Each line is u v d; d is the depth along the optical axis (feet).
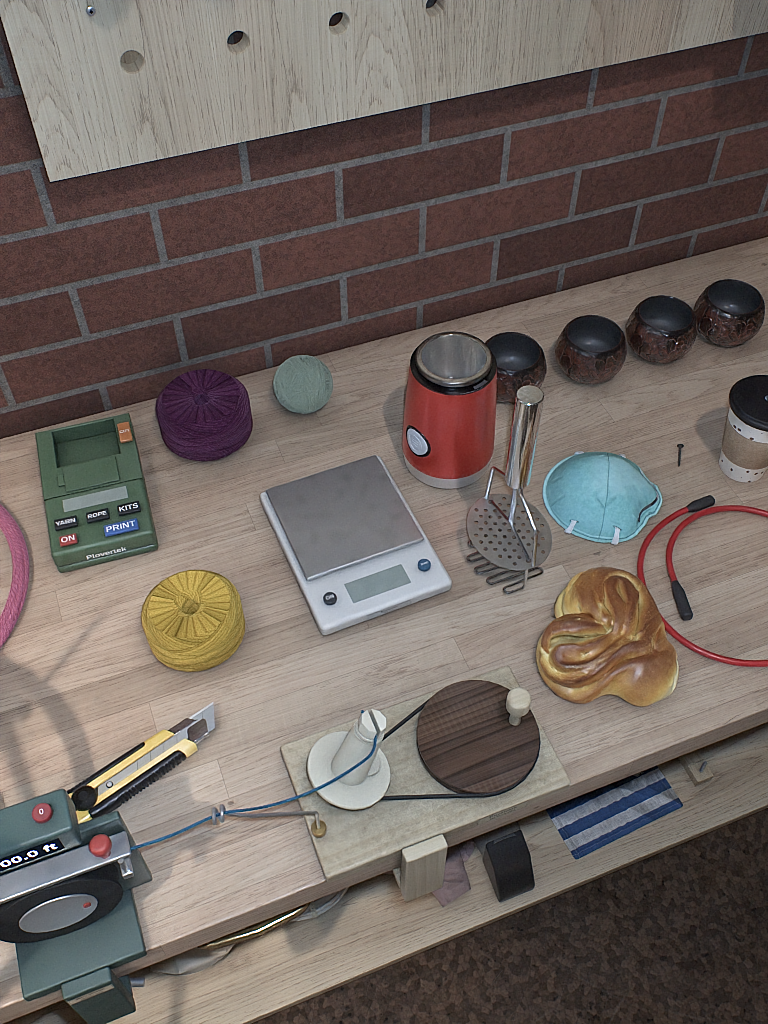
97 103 3.054
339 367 4.264
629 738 3.190
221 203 3.607
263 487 3.846
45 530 3.717
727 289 4.377
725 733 3.287
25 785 3.094
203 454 3.852
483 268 4.315
